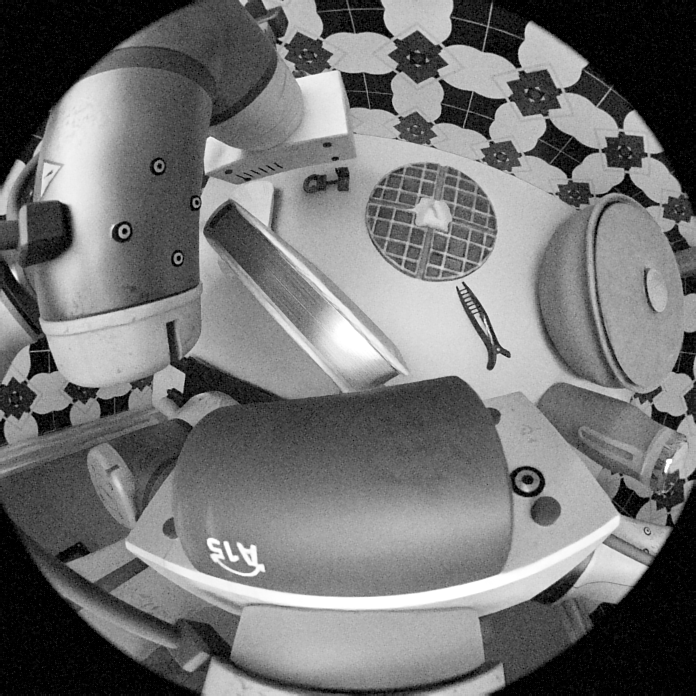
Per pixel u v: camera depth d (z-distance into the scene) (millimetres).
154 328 56
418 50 121
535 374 274
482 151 245
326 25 106
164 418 389
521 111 145
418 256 287
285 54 153
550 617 391
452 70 134
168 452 187
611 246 133
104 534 443
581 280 161
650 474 72
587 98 71
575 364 204
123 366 50
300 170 323
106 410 297
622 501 166
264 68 59
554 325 217
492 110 167
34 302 57
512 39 61
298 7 79
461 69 128
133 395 358
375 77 178
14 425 116
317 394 334
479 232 267
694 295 98
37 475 395
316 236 324
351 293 319
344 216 315
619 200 124
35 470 402
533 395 276
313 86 107
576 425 185
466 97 165
